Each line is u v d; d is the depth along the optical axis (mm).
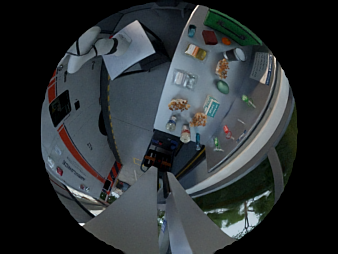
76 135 953
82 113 1027
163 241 313
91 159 1550
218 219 3268
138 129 1827
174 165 1469
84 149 1254
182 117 503
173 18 361
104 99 1465
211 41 176
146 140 1997
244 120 273
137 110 1536
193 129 541
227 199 2925
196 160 687
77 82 595
